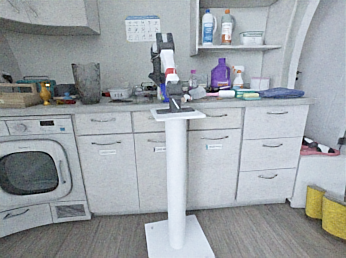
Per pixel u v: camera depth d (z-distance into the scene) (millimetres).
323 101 2259
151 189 1298
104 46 1590
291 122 1227
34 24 1250
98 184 1258
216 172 1295
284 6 1421
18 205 1278
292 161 1314
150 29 1576
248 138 1238
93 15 1382
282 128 1235
